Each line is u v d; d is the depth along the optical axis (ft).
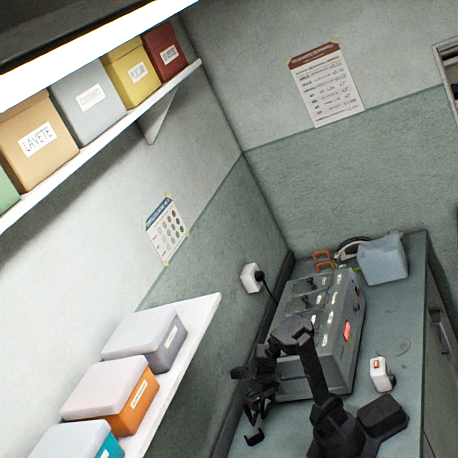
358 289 7.048
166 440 5.398
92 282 5.063
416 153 7.796
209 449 5.951
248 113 8.189
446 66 17.687
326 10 7.240
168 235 6.267
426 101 7.434
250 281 7.426
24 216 4.578
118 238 5.522
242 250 7.707
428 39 7.075
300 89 7.813
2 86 1.856
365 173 8.135
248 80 7.957
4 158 3.581
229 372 6.660
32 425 4.158
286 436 5.979
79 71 4.374
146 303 5.647
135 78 5.018
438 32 7.006
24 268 4.449
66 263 4.848
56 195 4.944
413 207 8.180
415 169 7.906
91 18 2.331
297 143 8.202
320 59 7.548
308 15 7.329
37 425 4.195
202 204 7.083
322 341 6.107
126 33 2.584
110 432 3.940
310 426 5.954
